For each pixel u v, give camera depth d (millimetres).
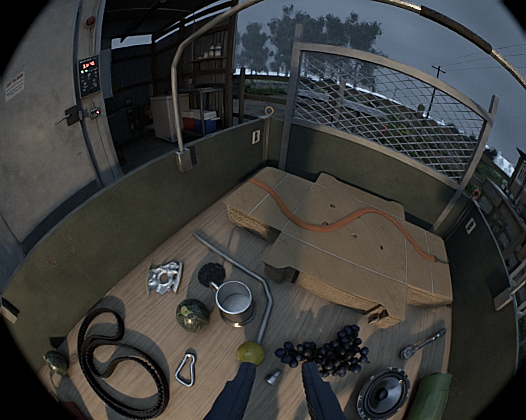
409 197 694
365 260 463
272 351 334
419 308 401
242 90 2506
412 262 450
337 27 25047
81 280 243
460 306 313
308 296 472
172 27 1750
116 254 369
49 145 430
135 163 2004
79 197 804
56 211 592
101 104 784
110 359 175
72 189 726
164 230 544
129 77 2217
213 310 407
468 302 281
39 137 319
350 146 744
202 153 589
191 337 329
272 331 380
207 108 2500
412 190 670
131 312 327
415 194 668
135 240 433
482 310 188
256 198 647
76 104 538
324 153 832
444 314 349
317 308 441
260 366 297
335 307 442
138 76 2393
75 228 230
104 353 178
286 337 368
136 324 304
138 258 457
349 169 805
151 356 247
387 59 446
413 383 183
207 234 621
